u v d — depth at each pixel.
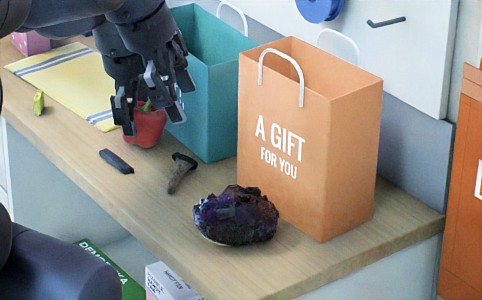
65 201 2.251
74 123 1.985
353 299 1.678
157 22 1.484
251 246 1.653
